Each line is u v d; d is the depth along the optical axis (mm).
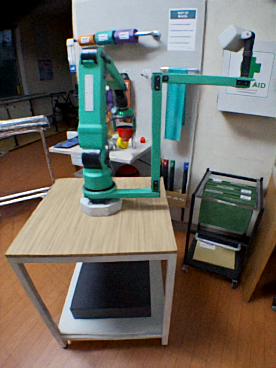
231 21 1041
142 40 1235
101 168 778
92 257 686
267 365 1004
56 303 1292
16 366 951
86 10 1225
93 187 801
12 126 1441
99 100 686
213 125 1386
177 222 1918
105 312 1042
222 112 1324
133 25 1201
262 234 1272
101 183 798
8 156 3566
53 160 3374
